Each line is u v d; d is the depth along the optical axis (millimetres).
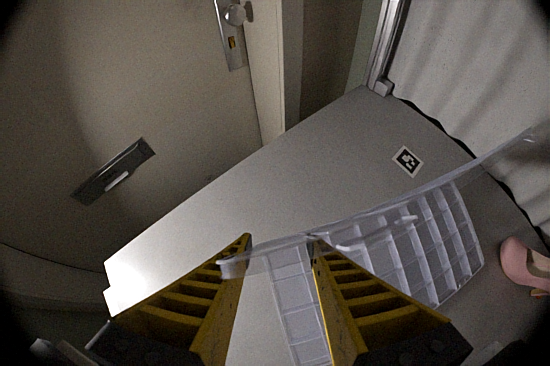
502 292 153
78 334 309
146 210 609
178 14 299
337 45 486
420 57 335
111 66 272
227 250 94
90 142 327
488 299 158
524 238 191
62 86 209
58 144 258
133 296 213
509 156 236
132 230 611
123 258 249
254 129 747
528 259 148
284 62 395
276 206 302
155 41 308
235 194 316
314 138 377
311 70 496
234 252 91
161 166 546
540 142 152
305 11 338
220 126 617
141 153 457
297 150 362
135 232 630
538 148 162
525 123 176
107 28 217
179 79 412
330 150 358
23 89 136
